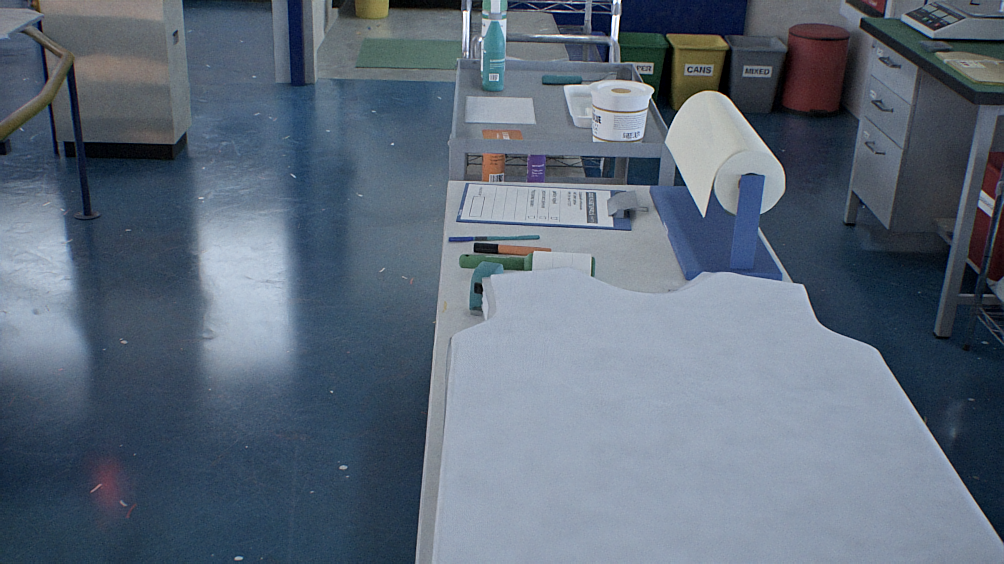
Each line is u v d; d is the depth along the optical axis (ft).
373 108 19.734
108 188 15.605
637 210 7.554
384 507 9.031
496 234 7.127
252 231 14.322
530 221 7.322
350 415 10.305
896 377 11.297
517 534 3.676
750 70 19.869
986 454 10.034
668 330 5.077
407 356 11.382
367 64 22.618
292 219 14.747
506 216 7.391
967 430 10.401
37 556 8.341
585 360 4.791
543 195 7.786
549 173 14.323
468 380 4.601
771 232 14.855
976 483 9.608
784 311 5.299
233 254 13.627
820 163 17.646
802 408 4.478
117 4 15.834
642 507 3.834
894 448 4.227
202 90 20.476
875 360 4.873
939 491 3.977
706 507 3.845
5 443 9.706
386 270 13.331
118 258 13.409
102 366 10.998
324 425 10.134
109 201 15.143
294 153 17.284
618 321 5.146
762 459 4.130
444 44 24.513
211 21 26.044
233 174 16.304
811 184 16.700
